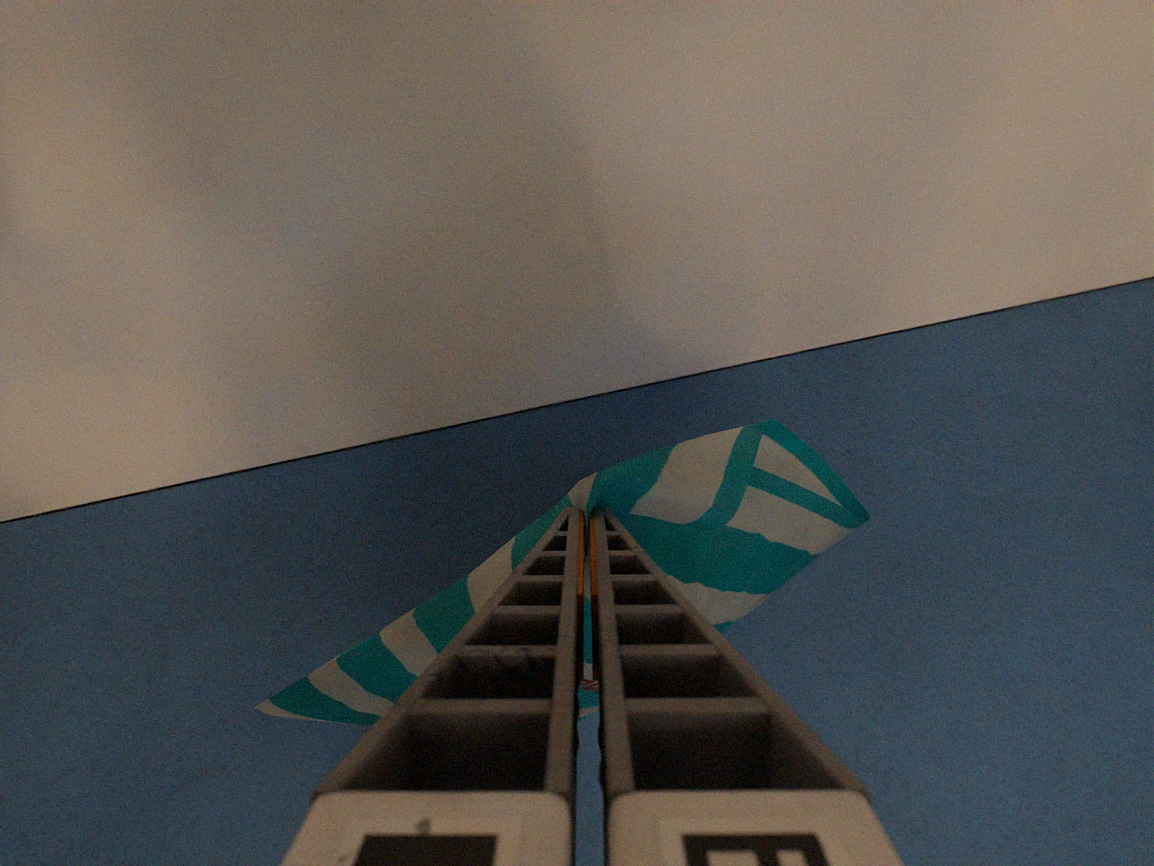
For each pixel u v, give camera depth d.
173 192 0.280
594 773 0.338
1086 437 0.465
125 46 0.234
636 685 0.090
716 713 0.075
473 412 0.456
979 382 0.492
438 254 0.343
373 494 0.429
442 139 0.295
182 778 0.333
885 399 0.481
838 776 0.063
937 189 0.406
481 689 0.090
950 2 0.308
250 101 0.260
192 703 0.354
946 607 0.392
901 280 0.469
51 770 0.334
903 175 0.389
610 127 0.312
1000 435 0.464
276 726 0.348
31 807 0.324
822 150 0.358
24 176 0.259
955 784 0.337
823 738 0.349
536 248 0.358
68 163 0.260
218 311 0.334
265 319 0.346
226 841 0.318
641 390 0.482
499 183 0.320
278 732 0.346
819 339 0.500
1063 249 0.493
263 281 0.327
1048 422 0.472
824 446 0.456
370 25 0.251
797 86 0.322
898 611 0.390
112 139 0.257
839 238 0.417
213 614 0.382
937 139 0.373
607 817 0.064
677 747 0.076
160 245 0.297
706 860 0.053
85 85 0.240
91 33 0.228
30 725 0.346
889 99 0.343
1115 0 0.331
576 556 0.130
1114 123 0.401
